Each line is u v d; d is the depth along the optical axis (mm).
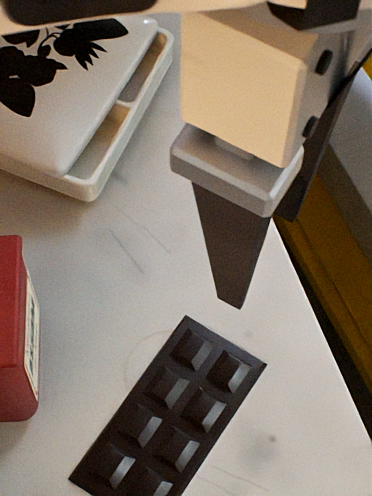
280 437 642
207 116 263
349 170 1397
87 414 647
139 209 714
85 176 716
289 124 247
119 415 643
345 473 632
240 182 271
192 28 236
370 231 1394
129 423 637
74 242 702
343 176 1411
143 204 716
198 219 711
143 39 733
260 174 271
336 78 267
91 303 681
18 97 697
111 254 698
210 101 257
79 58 713
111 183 723
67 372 660
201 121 267
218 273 357
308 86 239
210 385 653
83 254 698
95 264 694
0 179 724
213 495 625
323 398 654
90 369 661
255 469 633
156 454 630
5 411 620
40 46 716
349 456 637
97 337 671
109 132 733
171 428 639
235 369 654
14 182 723
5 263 578
